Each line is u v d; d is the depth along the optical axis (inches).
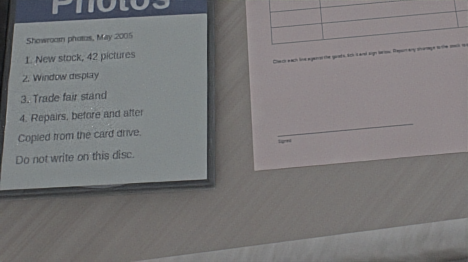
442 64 21.96
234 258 20.37
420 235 20.48
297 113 21.57
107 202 20.89
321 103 21.65
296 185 20.94
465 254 20.70
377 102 21.63
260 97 21.75
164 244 20.49
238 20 22.57
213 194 20.90
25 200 20.95
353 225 20.55
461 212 20.61
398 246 20.47
